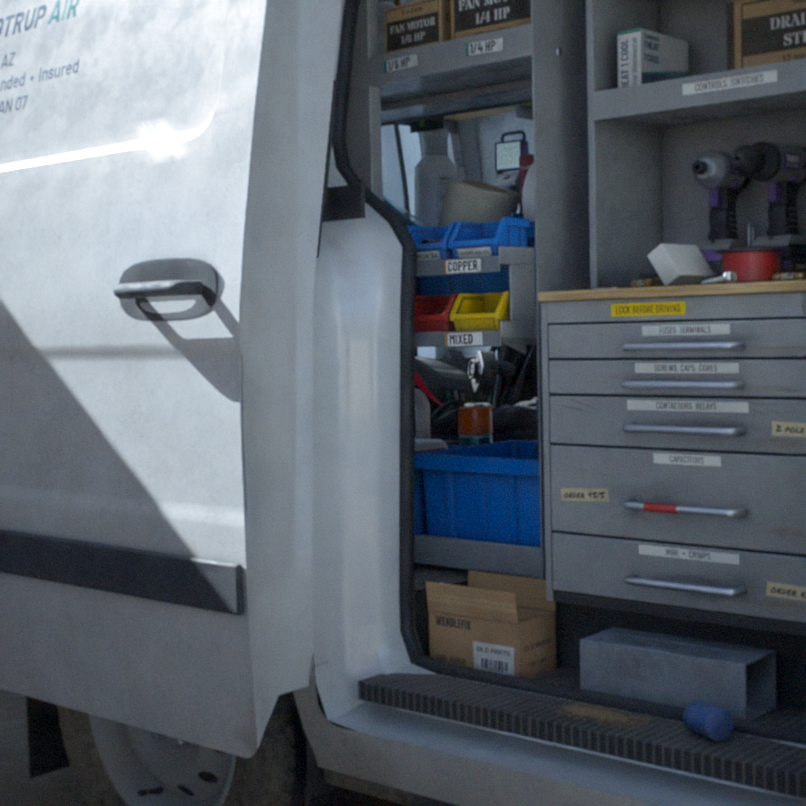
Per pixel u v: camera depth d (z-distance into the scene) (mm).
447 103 2467
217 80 1915
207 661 1923
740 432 1797
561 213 2181
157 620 1989
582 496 1988
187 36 1974
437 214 2756
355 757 2042
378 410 2103
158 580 1960
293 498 1948
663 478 1897
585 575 1994
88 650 2115
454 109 2622
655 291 1883
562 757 1849
